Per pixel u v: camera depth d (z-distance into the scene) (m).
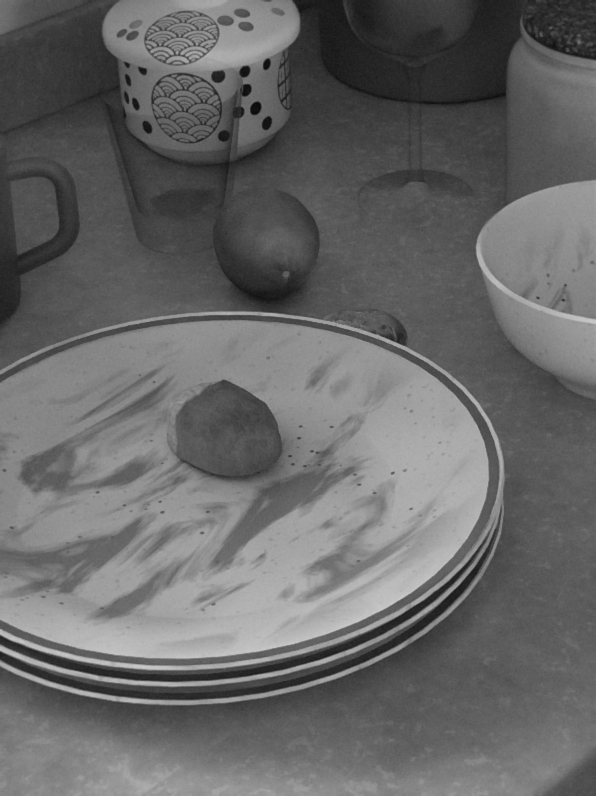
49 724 0.795
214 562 0.834
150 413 0.930
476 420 0.887
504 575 0.861
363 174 1.182
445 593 0.799
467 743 0.775
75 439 0.915
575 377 0.937
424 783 0.758
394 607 0.781
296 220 1.038
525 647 0.821
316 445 0.902
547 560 0.868
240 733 0.786
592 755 0.769
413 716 0.789
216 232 1.049
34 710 0.802
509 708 0.791
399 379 0.925
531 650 0.819
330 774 0.765
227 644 0.774
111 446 0.909
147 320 0.971
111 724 0.793
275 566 0.830
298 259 1.034
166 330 0.966
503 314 0.945
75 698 0.807
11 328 1.052
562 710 0.789
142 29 1.155
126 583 0.825
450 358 1.008
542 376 0.991
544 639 0.825
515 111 1.080
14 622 0.786
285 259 1.030
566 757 0.767
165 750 0.780
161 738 0.785
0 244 1.030
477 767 0.764
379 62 1.251
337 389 0.932
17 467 0.894
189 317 0.972
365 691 0.803
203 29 1.147
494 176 1.172
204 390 0.895
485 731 0.781
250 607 0.808
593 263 1.025
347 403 0.924
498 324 0.966
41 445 0.909
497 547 0.877
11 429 0.912
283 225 1.032
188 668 0.756
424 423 0.899
